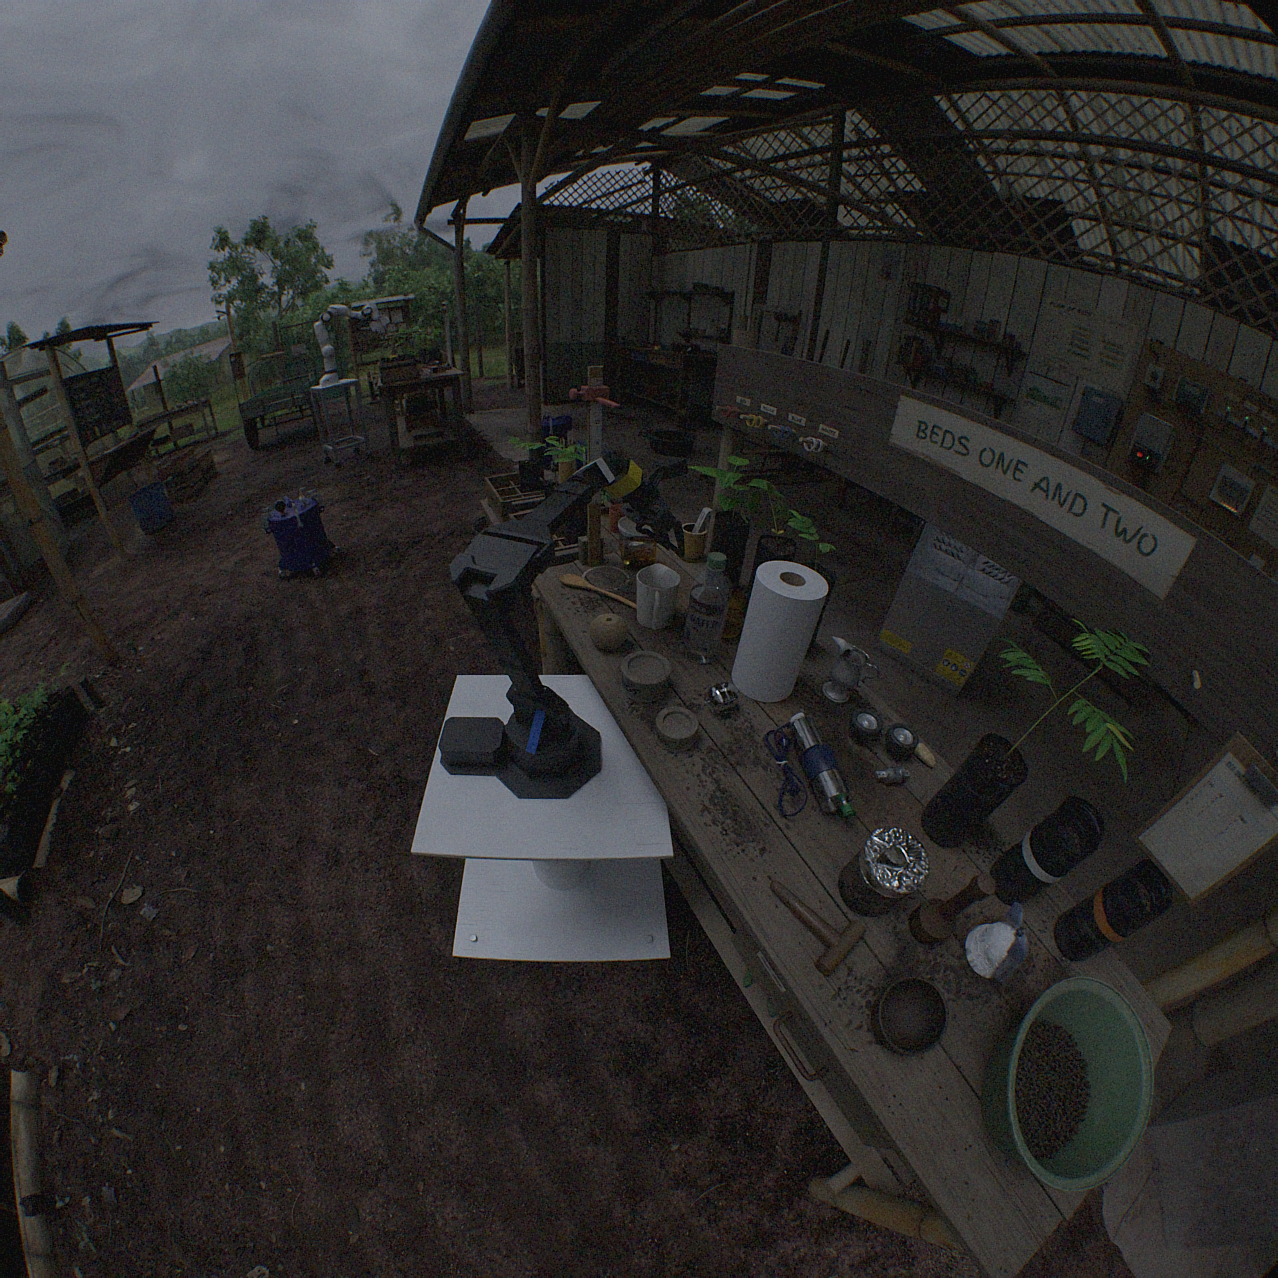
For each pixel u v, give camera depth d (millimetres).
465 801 761
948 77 1245
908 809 646
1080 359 1642
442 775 799
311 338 12357
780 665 772
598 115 1711
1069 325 1606
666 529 775
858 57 1178
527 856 689
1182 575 302
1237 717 247
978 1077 320
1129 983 340
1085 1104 230
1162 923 786
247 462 4591
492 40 904
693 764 724
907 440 639
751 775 708
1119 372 1450
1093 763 1378
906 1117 306
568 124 1744
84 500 4144
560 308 5200
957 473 576
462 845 695
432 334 4365
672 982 946
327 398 7724
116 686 1571
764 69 1670
